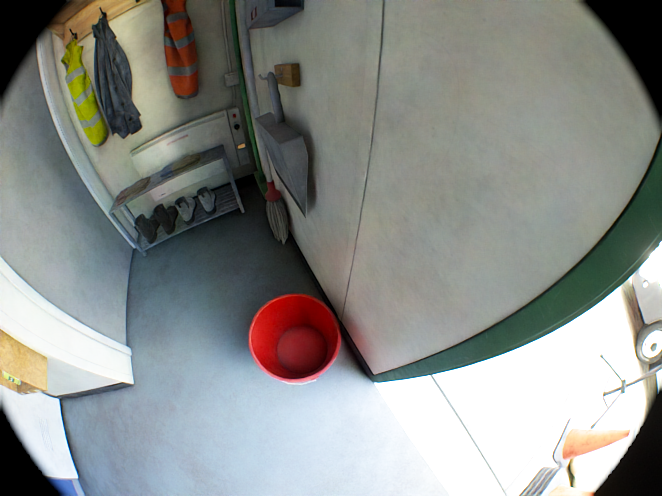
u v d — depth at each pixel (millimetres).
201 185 1263
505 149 97
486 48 62
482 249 150
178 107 801
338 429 577
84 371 323
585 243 58
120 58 328
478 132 110
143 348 701
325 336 772
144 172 878
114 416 424
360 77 188
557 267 84
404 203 228
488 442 439
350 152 285
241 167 1334
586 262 58
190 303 878
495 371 647
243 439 529
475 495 266
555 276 86
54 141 268
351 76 199
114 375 478
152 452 383
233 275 984
